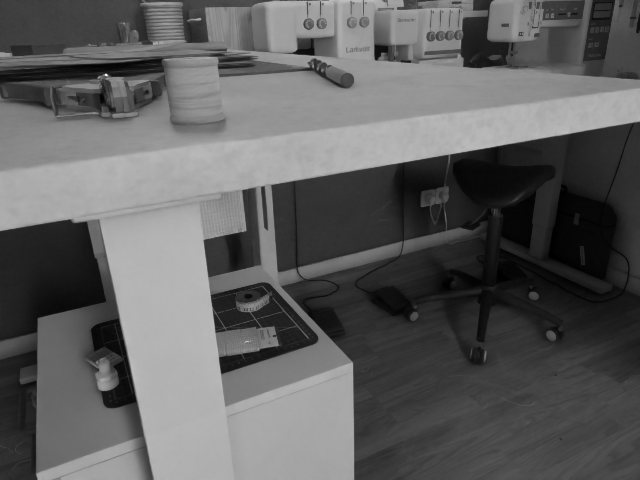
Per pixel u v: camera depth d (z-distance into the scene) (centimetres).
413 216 250.9
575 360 172.0
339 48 149.3
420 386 162.1
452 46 165.1
